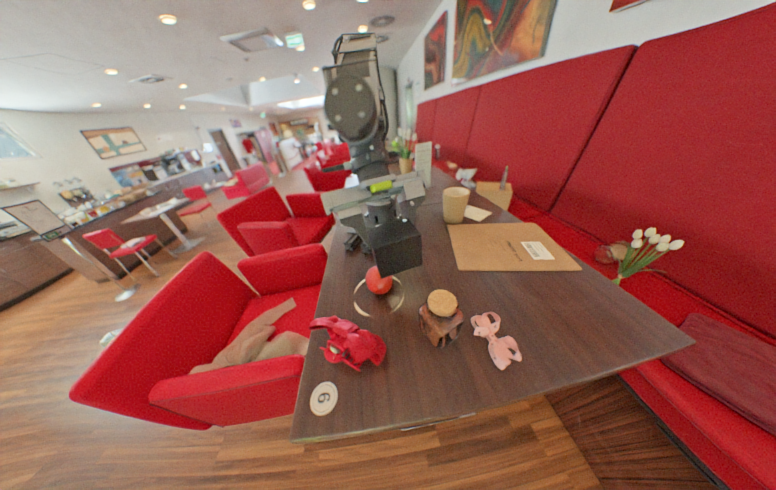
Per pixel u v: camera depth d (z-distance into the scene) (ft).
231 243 9.487
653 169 2.313
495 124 5.402
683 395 1.334
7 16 4.092
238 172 14.568
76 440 2.988
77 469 2.655
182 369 1.355
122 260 7.948
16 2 3.830
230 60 10.023
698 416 1.226
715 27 1.687
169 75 9.786
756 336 1.559
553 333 0.945
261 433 3.138
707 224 1.880
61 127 9.903
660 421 1.461
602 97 2.818
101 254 7.164
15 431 3.162
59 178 9.720
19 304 7.027
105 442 2.972
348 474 2.653
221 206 15.506
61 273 8.647
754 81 1.518
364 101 0.640
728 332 1.523
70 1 3.960
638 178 2.480
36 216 4.643
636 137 2.457
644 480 1.726
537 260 1.380
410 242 0.893
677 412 1.328
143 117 15.293
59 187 9.696
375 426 0.728
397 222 1.005
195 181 18.688
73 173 10.410
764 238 1.528
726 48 1.640
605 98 2.790
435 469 2.616
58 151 9.731
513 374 0.821
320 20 7.915
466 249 1.587
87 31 4.912
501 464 2.565
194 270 1.742
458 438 2.880
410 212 1.019
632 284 2.270
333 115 0.654
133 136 14.367
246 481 2.613
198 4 5.277
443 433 2.955
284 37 8.820
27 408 3.494
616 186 2.752
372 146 0.857
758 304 1.568
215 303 1.840
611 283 1.141
